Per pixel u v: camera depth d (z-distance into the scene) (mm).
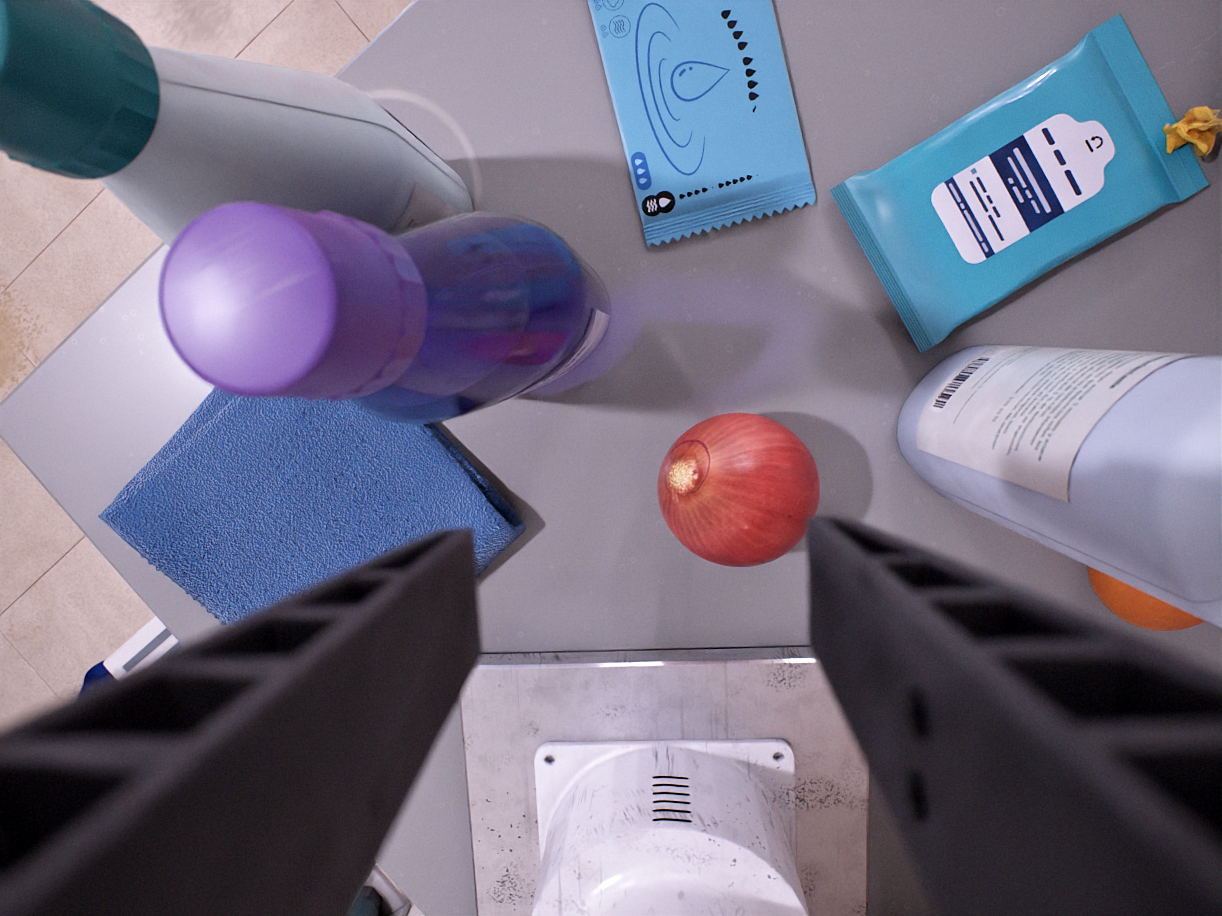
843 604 80
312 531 410
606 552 411
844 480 398
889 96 372
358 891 60
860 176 368
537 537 412
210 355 133
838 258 383
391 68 385
